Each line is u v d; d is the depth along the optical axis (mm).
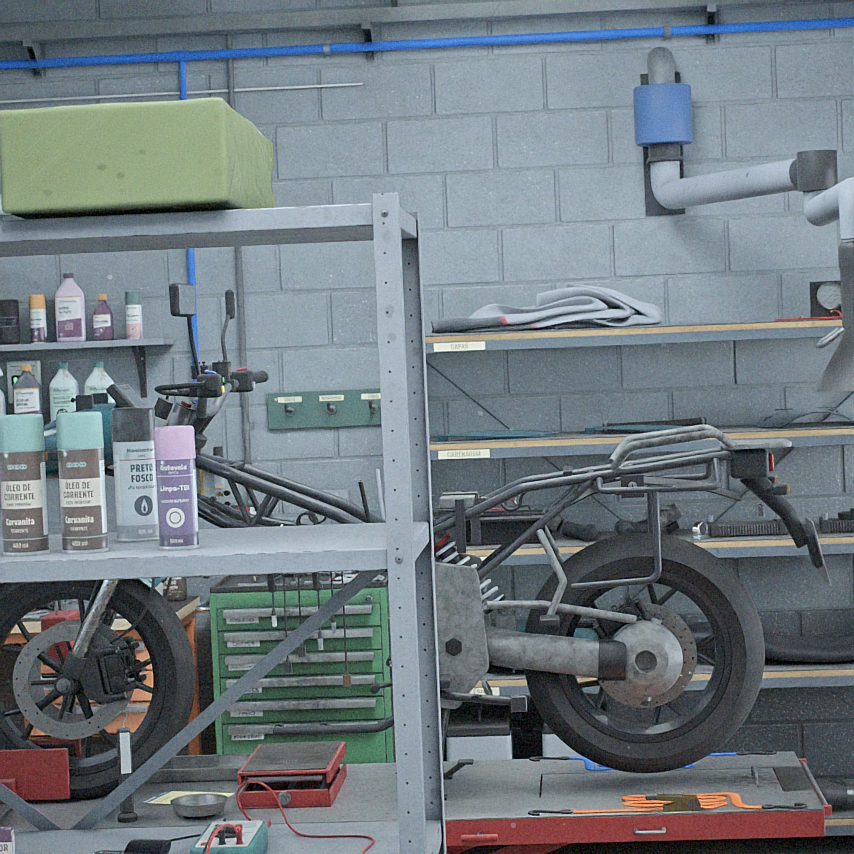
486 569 5678
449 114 7832
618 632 5695
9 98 7932
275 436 7921
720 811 5443
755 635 5727
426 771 3440
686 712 5791
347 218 2977
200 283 7916
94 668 5812
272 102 7870
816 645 7435
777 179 6871
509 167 7825
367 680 7392
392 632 2993
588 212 7813
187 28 7748
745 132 7765
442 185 7845
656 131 7571
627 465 5784
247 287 7906
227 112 2979
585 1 7652
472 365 7864
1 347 7770
